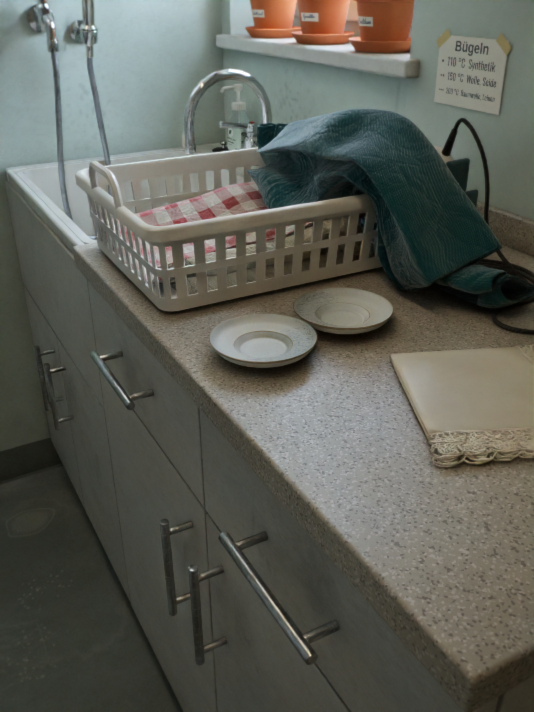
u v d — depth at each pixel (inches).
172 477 38.22
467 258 34.41
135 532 50.42
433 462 23.93
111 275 39.52
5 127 64.72
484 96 42.84
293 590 26.81
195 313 34.97
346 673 24.32
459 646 17.47
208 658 40.56
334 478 23.41
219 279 34.95
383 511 21.94
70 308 52.47
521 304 35.50
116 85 67.95
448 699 18.93
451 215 34.71
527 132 40.76
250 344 31.45
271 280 36.53
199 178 45.32
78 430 62.10
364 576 20.19
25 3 61.30
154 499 43.02
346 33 60.28
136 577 54.11
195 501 35.46
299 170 41.79
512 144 41.93
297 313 33.08
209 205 43.74
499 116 42.29
